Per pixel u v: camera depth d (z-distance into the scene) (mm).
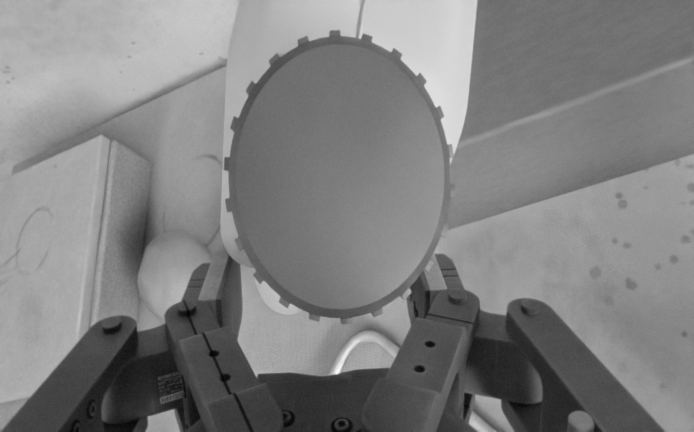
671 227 467
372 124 102
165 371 157
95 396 136
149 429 674
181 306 160
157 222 759
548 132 433
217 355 135
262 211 101
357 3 131
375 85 102
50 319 675
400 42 130
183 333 152
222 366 130
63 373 139
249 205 101
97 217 696
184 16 727
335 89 102
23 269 726
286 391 133
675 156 472
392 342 550
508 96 431
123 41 760
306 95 101
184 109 792
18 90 836
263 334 632
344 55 102
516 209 533
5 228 769
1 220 778
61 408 128
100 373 138
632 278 471
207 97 776
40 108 871
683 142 455
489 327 162
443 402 124
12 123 900
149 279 632
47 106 868
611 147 455
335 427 122
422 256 103
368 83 102
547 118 418
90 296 670
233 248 175
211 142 749
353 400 130
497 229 536
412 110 102
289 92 101
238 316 200
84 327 656
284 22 128
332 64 101
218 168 731
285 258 101
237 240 103
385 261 102
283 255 101
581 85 406
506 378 159
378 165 102
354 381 136
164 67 804
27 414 126
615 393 128
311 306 102
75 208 707
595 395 128
